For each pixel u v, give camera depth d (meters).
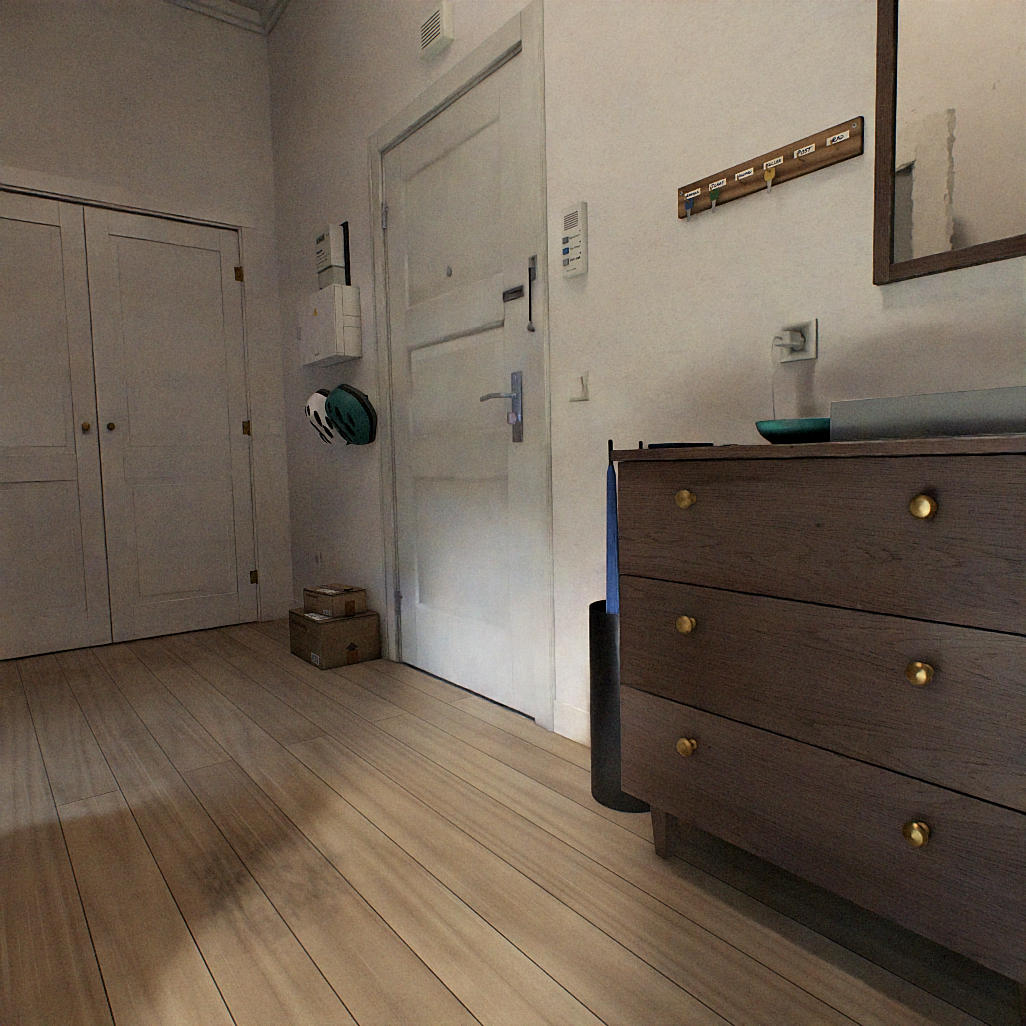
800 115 1.457
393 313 2.863
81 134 3.251
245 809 1.747
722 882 1.404
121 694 2.665
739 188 1.564
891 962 1.173
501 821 1.661
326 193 3.280
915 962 1.172
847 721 1.096
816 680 1.132
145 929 1.300
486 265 2.356
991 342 1.215
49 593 3.265
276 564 3.897
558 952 1.215
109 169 3.325
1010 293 1.188
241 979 1.168
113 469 3.394
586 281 1.978
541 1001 1.106
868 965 1.167
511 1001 1.107
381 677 2.803
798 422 1.167
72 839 1.624
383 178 2.848
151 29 3.404
